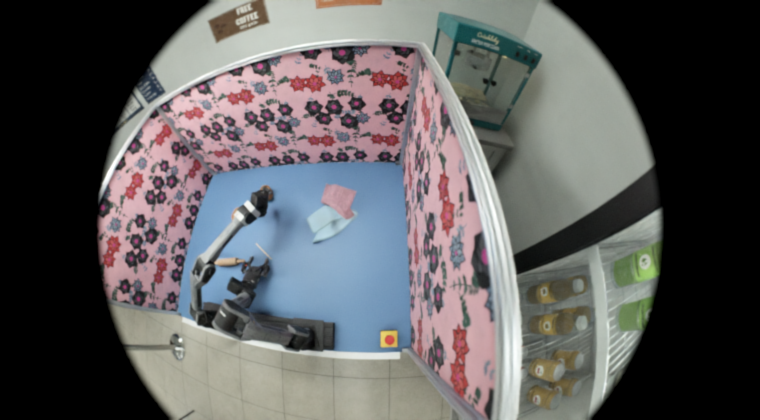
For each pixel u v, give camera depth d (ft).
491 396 0.593
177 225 2.571
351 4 2.309
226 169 3.530
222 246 1.997
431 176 1.768
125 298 1.190
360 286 2.813
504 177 4.502
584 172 2.033
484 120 3.464
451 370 1.075
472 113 3.340
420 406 3.929
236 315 1.322
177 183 2.495
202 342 4.123
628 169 1.167
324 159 3.592
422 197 2.134
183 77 2.726
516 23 2.147
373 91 2.304
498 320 0.613
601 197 1.737
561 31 1.389
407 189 3.129
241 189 3.416
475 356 0.819
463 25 1.748
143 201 1.705
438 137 1.505
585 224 0.749
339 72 2.005
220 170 3.524
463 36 1.922
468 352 0.900
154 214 1.977
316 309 2.650
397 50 1.739
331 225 3.079
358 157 3.581
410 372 4.347
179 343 3.836
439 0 2.136
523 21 2.028
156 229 2.033
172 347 3.550
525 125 3.383
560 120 2.338
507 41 1.794
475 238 0.958
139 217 1.636
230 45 2.547
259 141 2.970
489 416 0.550
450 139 1.251
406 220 3.231
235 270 2.787
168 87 2.725
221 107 2.124
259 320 2.398
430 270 1.787
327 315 2.626
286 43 2.966
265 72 1.817
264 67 1.745
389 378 4.273
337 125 2.851
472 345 0.872
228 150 3.024
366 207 3.320
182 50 1.992
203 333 4.253
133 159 1.357
